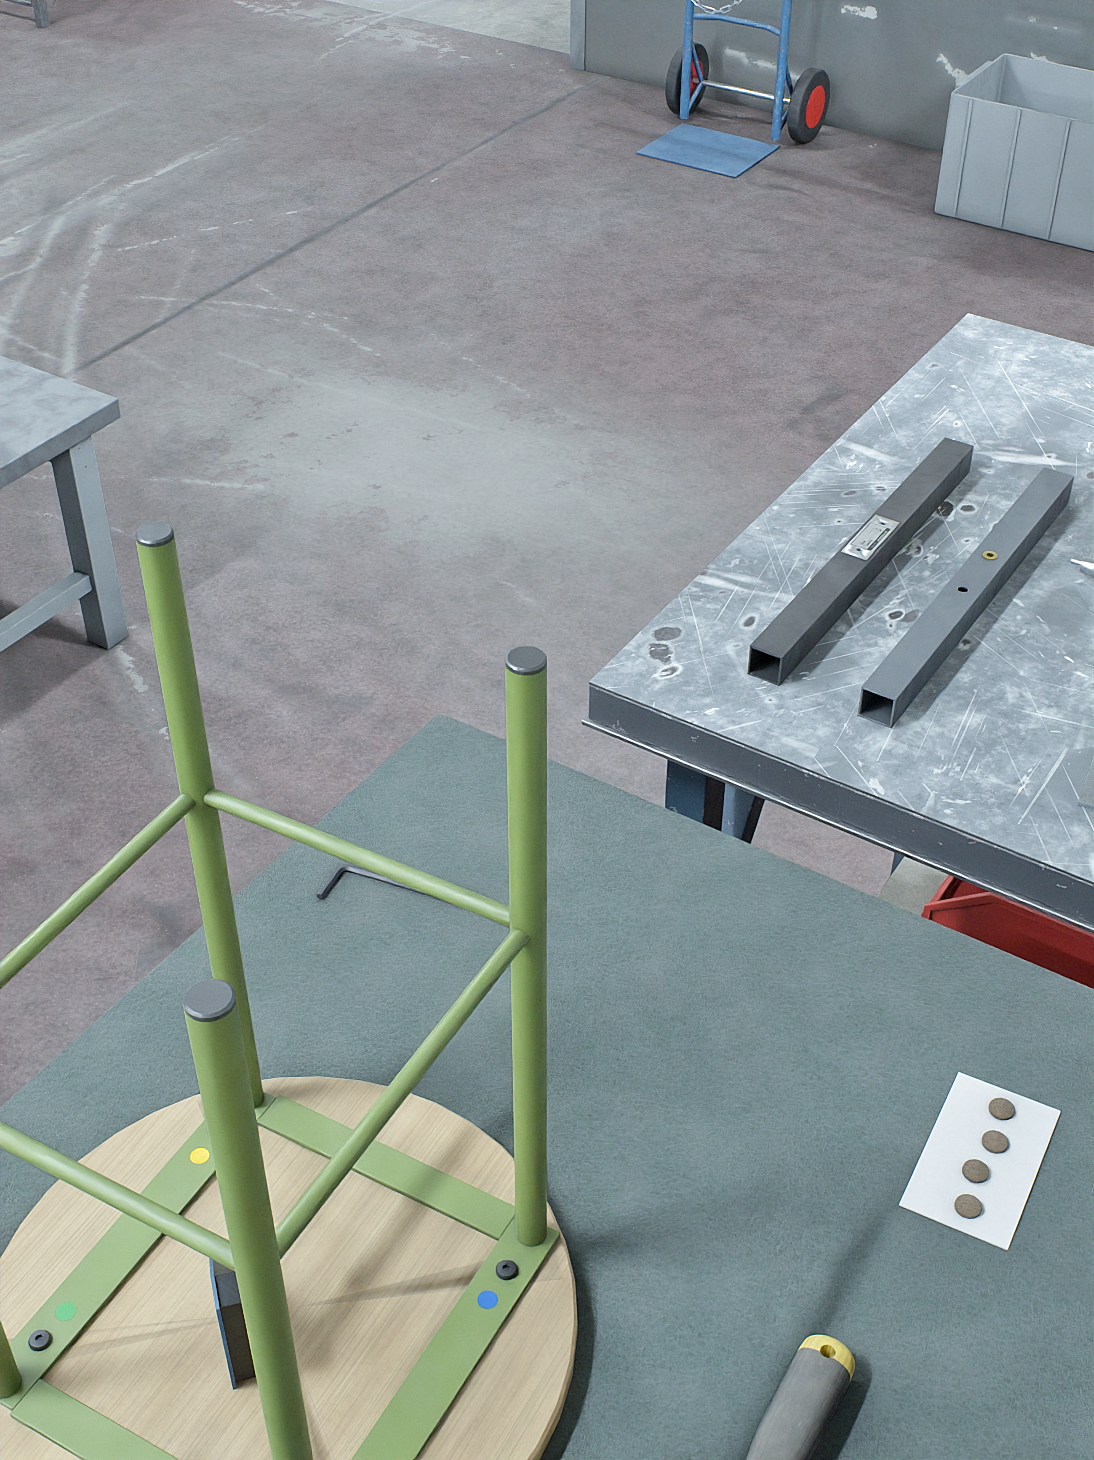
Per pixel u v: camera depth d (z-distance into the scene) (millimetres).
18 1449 962
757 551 1603
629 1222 1097
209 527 3273
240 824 2646
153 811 2668
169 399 3645
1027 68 4388
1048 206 4201
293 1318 1025
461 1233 1070
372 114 4887
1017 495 1677
